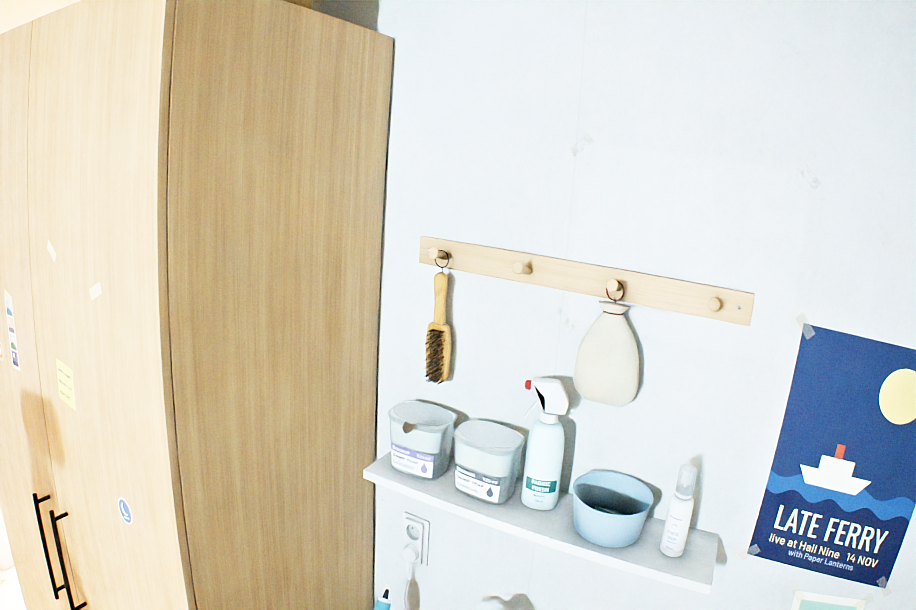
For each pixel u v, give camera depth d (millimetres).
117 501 939
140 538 919
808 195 903
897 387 866
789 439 967
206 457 898
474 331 1229
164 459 834
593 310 1108
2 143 1013
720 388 1017
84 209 856
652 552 990
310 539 1188
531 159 1121
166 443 823
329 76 1044
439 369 1222
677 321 1038
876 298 869
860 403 900
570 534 1038
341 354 1211
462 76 1161
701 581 910
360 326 1260
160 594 922
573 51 1053
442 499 1121
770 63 899
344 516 1297
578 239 1102
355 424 1293
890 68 805
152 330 798
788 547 986
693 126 977
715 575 1060
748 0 898
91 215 846
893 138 821
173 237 789
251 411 986
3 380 1161
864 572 920
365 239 1231
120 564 982
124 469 904
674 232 1019
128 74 757
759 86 914
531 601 1259
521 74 1105
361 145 1168
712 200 980
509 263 1155
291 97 964
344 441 1262
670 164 1005
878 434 889
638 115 1018
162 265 779
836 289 901
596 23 1025
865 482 908
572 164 1087
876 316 873
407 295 1291
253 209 928
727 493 1032
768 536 1002
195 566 892
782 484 981
